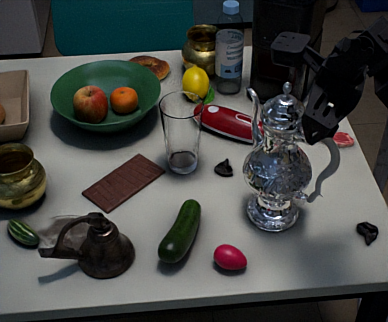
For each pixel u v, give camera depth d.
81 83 1.367
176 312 1.048
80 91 1.284
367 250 1.055
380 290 1.021
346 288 1.007
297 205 1.136
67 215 1.120
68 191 1.166
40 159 1.236
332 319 1.821
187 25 1.679
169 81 1.440
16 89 1.382
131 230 1.092
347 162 1.224
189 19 1.670
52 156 1.242
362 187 1.171
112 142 1.274
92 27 1.652
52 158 1.238
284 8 1.198
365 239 1.067
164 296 0.986
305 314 1.834
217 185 1.177
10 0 2.666
